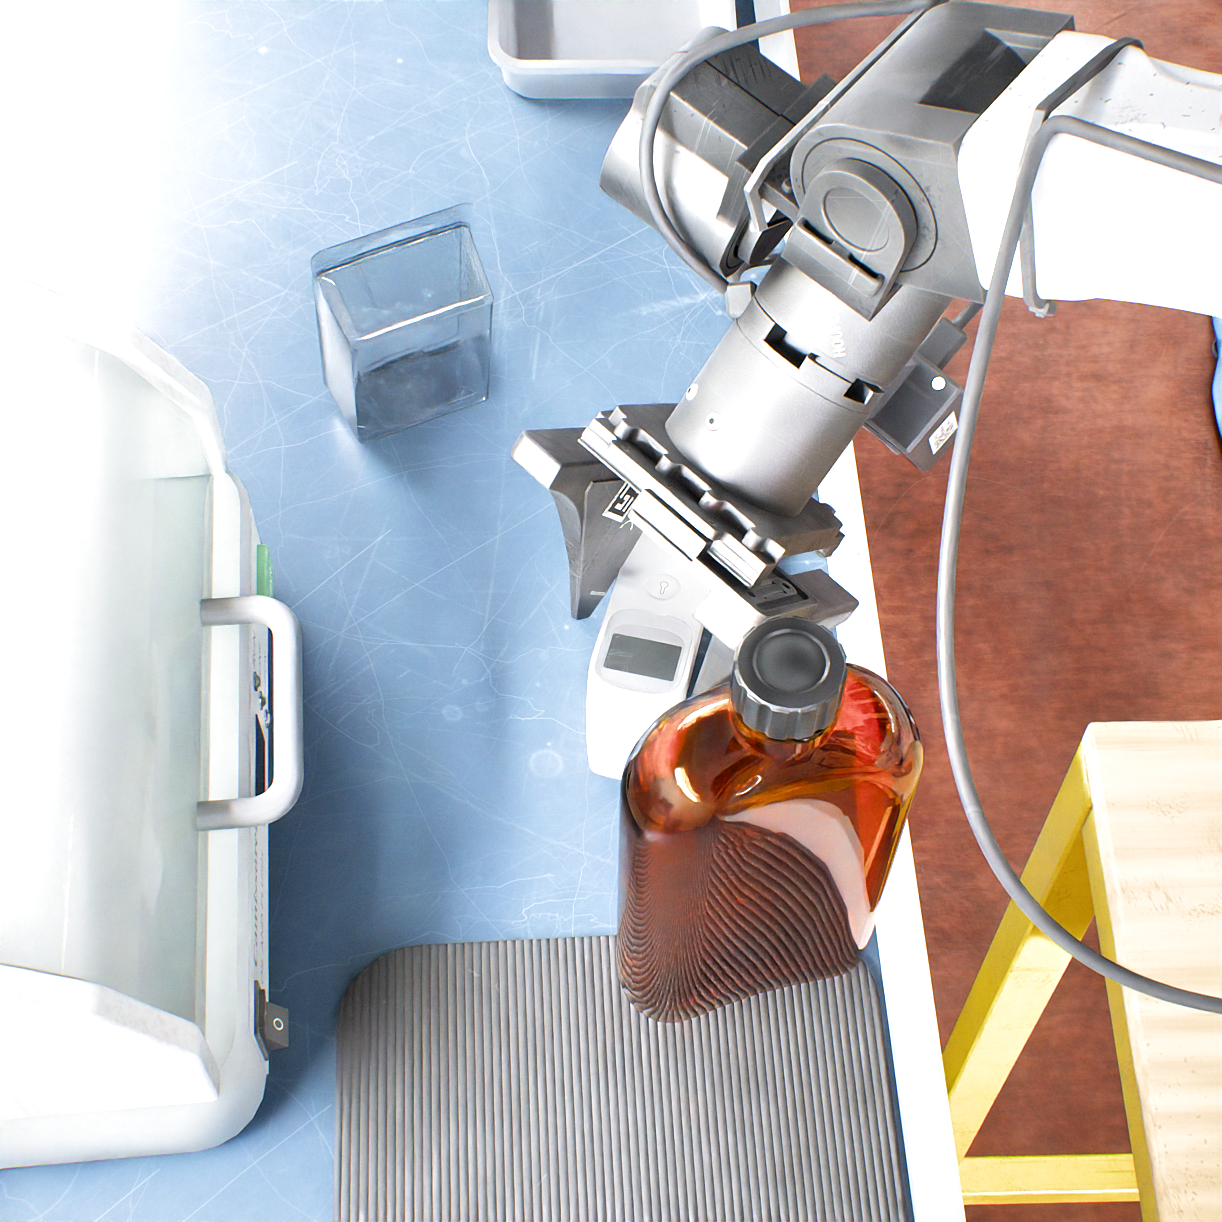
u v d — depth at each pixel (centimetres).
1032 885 99.2
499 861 76.1
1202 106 54.1
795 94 65.5
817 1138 70.4
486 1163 69.7
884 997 73.5
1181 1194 77.1
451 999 72.8
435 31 99.3
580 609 78.5
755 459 67.8
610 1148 70.1
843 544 83.9
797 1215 69.0
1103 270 56.8
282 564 82.9
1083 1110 159.3
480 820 77.0
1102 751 87.1
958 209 57.7
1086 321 201.5
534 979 73.3
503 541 83.7
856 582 82.9
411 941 74.4
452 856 76.2
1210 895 83.6
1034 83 57.0
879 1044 72.2
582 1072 71.5
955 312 201.8
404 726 79.0
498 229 92.6
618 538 76.8
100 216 92.7
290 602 81.9
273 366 88.3
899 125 57.4
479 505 84.6
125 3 100.0
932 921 167.5
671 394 87.8
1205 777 86.5
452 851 76.3
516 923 74.8
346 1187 69.2
